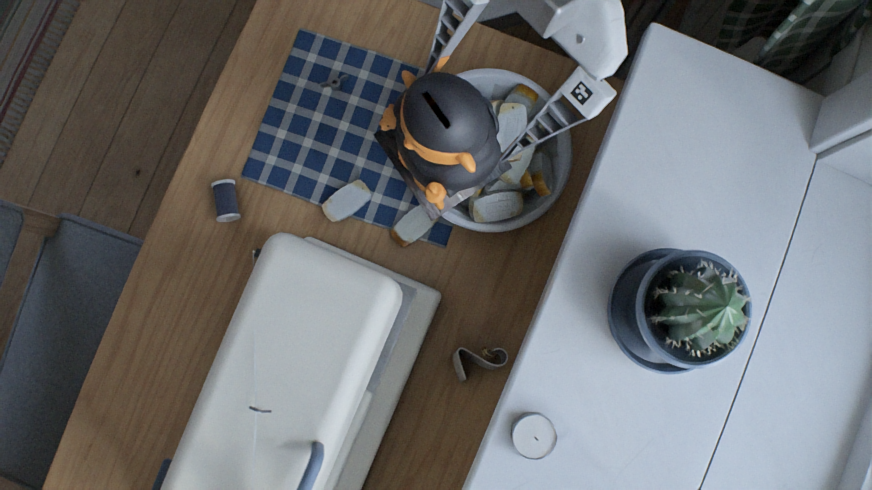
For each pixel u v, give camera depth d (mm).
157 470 794
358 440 765
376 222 822
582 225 616
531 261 814
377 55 844
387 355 723
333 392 505
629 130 625
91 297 1086
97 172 1610
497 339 804
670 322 503
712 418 594
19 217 1002
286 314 512
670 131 624
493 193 738
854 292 604
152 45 1644
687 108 626
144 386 806
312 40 850
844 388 594
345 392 508
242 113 842
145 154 1612
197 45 1641
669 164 621
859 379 595
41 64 1646
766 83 628
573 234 616
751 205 615
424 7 852
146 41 1645
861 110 537
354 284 514
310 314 512
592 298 608
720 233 613
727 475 588
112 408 803
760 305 604
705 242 612
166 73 1634
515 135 701
